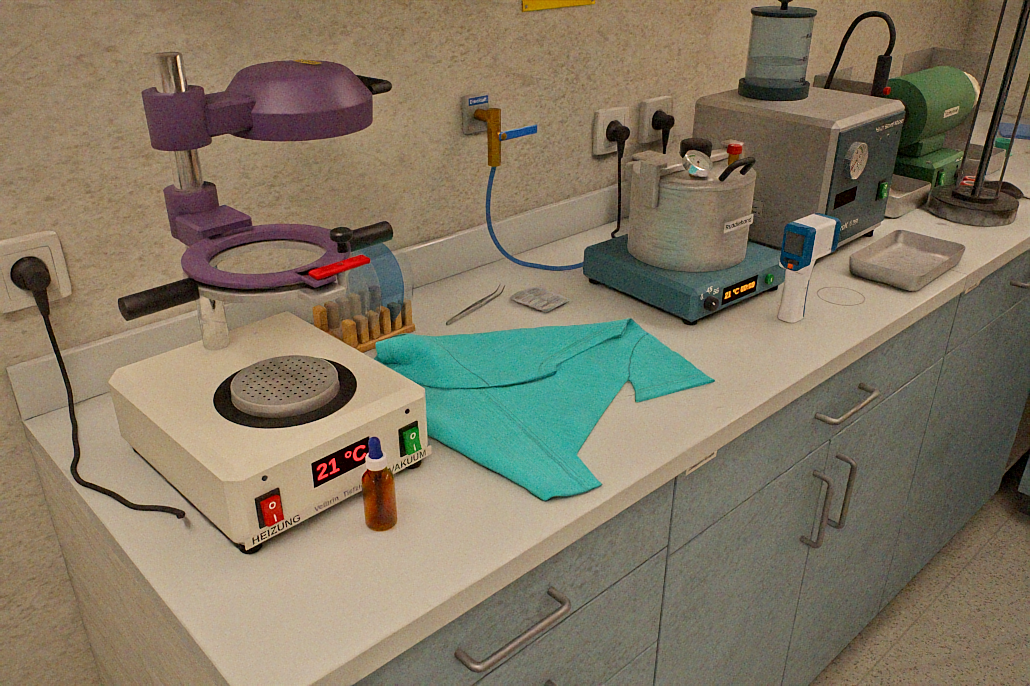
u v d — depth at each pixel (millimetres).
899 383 1466
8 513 1105
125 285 1108
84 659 1253
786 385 1143
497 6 1360
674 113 1755
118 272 1096
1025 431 2476
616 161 1683
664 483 1003
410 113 1317
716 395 1120
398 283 1393
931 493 1834
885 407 1460
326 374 924
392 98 1286
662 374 1158
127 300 760
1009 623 1982
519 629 920
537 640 954
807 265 1260
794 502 1327
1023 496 2320
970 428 1869
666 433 1041
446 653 845
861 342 1261
